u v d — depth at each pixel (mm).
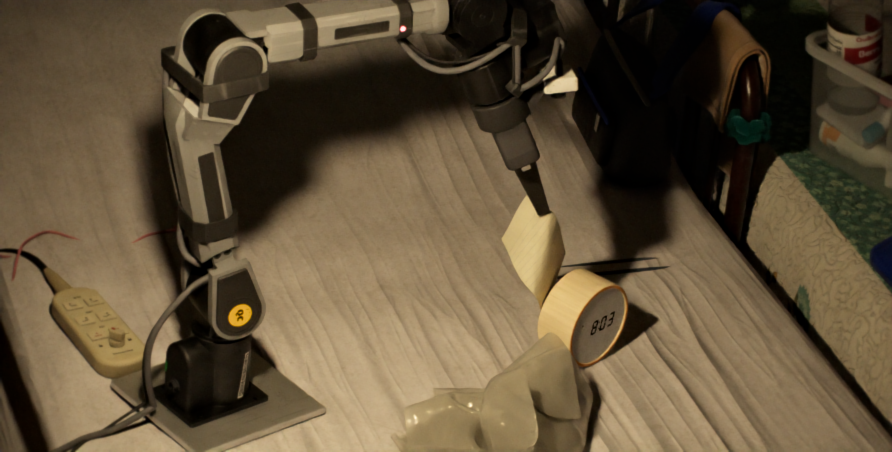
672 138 3625
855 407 2948
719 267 3197
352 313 3028
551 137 3410
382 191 3275
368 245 3163
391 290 3088
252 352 2918
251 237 3158
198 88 2603
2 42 3405
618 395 2923
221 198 2690
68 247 3103
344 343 2969
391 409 2861
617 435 2855
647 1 3418
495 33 2744
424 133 3379
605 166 3351
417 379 2920
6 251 3095
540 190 2870
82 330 2906
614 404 2907
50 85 3350
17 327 2970
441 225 3222
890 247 3153
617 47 3346
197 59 2616
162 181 3231
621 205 3305
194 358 2768
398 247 3166
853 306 3138
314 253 3136
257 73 2616
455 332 3008
